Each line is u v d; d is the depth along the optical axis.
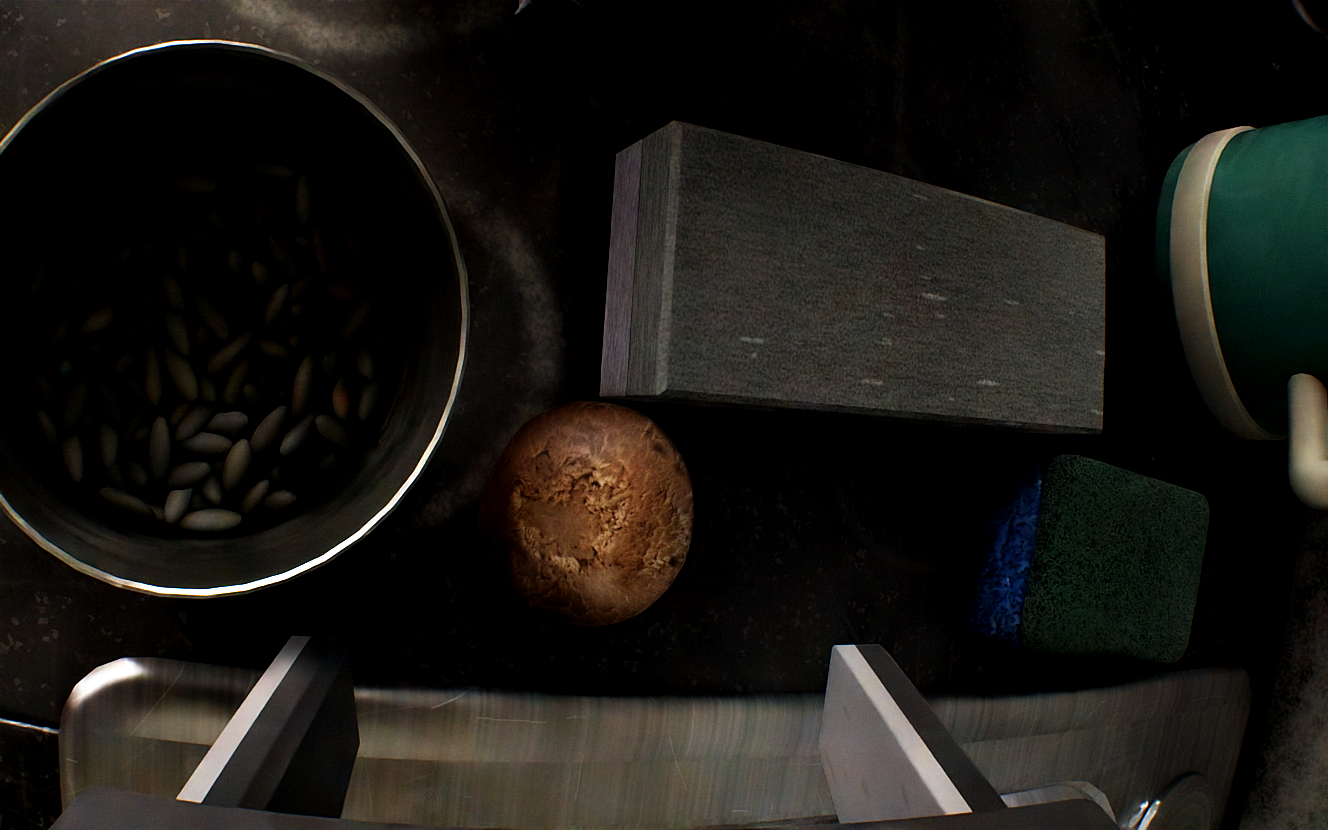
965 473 0.279
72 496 0.136
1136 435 0.319
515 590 0.200
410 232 0.142
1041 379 0.250
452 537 0.212
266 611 0.193
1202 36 0.356
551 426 0.198
